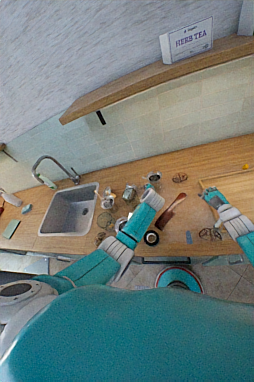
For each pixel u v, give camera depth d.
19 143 0.815
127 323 0.051
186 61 0.298
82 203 1.088
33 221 0.920
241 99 0.504
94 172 0.978
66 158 0.903
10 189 1.336
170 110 0.588
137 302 0.066
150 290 0.080
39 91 0.561
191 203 0.546
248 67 0.408
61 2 0.328
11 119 0.682
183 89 0.510
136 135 0.716
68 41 0.413
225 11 0.310
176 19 0.344
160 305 0.059
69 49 0.433
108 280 0.201
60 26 0.377
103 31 0.387
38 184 1.210
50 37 0.402
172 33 0.276
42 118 0.673
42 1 0.325
